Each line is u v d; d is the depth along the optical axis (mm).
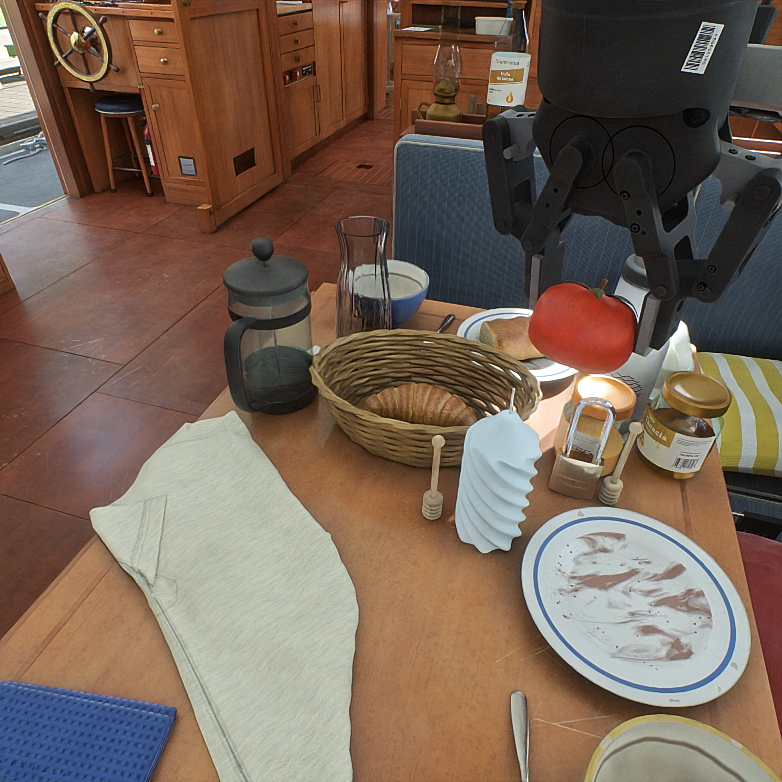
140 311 2299
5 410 1796
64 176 3252
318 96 3957
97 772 391
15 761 396
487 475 493
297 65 3585
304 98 3775
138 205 3237
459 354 717
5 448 1661
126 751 402
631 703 445
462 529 561
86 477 1577
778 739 427
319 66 3894
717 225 1116
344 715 418
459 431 574
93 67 2927
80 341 2116
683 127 212
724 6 179
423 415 650
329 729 407
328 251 2796
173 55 2766
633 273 579
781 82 244
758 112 255
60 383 1912
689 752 375
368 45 4644
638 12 180
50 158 3908
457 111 1250
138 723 416
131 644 475
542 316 288
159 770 402
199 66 2615
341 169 3852
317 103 3963
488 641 483
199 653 464
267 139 3325
